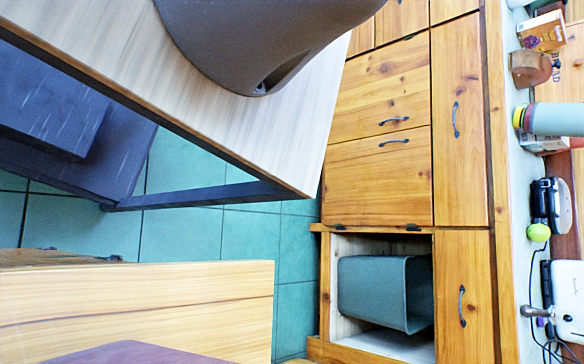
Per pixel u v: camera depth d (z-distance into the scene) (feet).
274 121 1.711
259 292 1.359
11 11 1.030
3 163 2.851
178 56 1.376
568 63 4.843
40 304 0.879
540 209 4.376
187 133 1.465
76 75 1.220
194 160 4.532
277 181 1.752
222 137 1.490
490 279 4.016
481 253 4.102
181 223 4.344
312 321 5.859
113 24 1.212
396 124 5.029
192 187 4.483
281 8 1.192
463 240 4.249
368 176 5.231
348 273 5.588
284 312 5.434
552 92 4.874
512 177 4.089
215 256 4.645
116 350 0.886
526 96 4.925
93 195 3.279
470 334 4.077
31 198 3.315
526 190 4.521
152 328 1.064
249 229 5.070
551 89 4.884
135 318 1.032
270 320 1.388
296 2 1.162
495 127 4.120
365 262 5.392
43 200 3.377
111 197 3.340
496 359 3.937
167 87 1.334
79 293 0.937
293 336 5.531
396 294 4.982
